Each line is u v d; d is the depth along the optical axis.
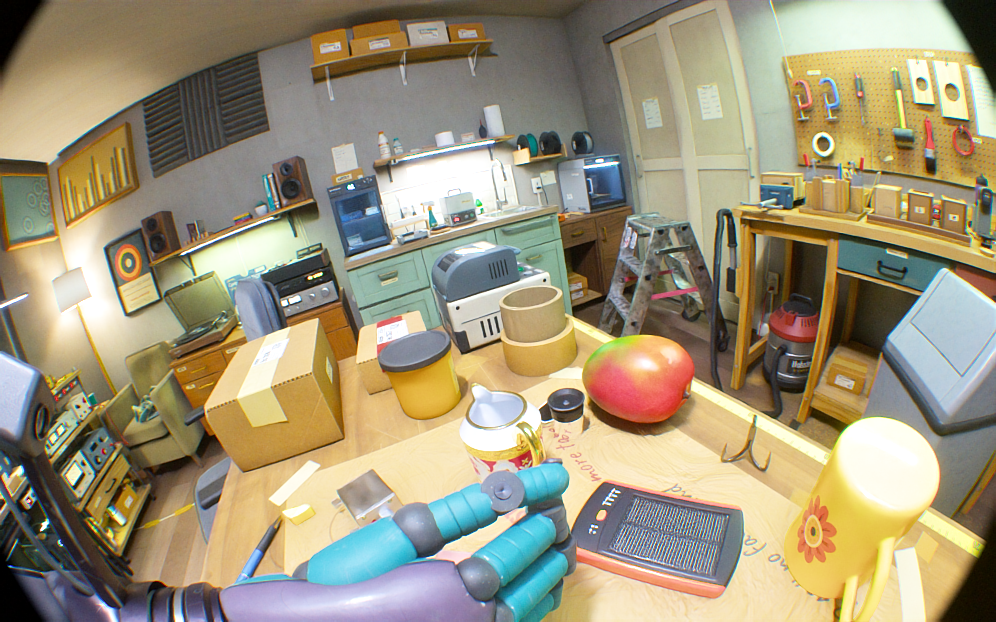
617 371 0.321
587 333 0.556
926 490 0.070
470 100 2.292
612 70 2.183
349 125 2.044
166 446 1.458
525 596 0.105
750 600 0.139
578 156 2.520
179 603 0.058
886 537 0.079
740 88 1.384
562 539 0.128
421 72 2.107
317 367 0.422
